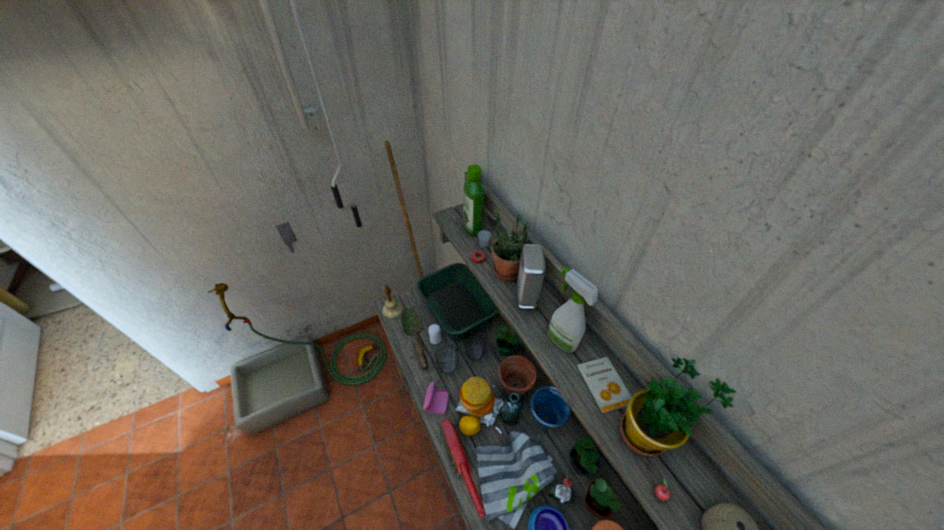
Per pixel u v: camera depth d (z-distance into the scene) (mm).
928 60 348
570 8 702
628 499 1037
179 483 1851
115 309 1589
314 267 1947
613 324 866
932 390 428
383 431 2003
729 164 542
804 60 427
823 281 488
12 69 1007
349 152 1617
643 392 770
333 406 2104
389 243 2085
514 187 1135
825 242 471
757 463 657
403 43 1428
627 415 752
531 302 1005
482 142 1220
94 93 1114
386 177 1790
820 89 423
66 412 2115
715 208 585
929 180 374
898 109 375
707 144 561
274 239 1726
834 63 406
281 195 1601
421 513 1740
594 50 687
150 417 2084
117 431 2035
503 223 1193
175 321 1767
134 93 1157
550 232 1042
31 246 1295
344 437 1986
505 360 1227
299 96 1380
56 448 1980
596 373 915
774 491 627
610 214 801
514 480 1052
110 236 1392
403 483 1828
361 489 1814
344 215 1821
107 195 1301
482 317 1470
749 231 550
